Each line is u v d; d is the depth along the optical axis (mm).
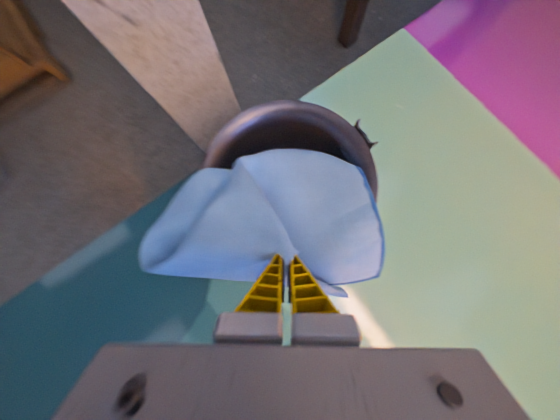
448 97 329
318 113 201
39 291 311
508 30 343
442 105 327
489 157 308
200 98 488
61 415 61
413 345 271
